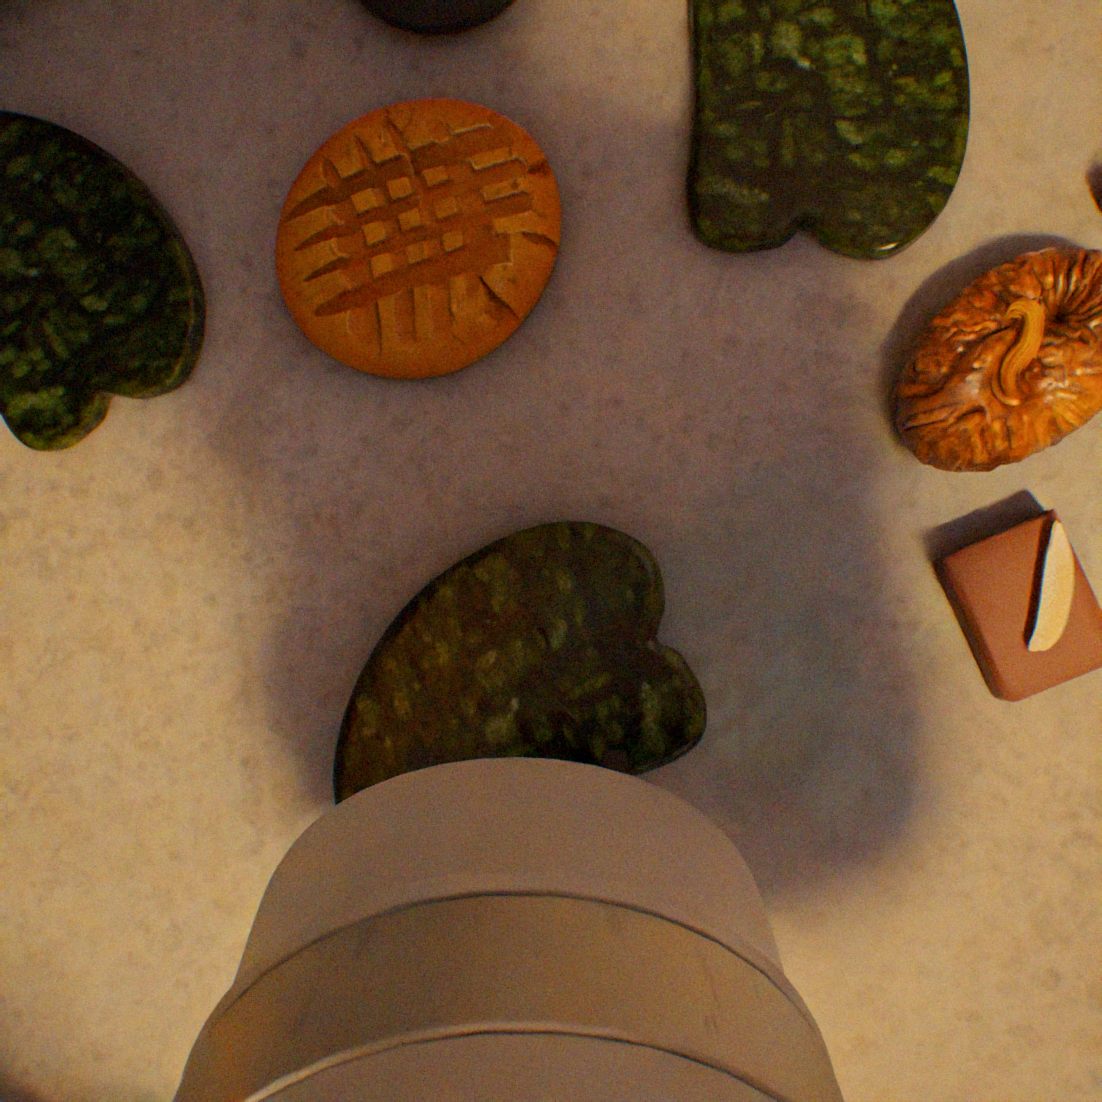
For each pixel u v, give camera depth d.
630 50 0.248
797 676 0.240
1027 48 0.236
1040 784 0.233
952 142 0.232
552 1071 0.102
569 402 0.249
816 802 0.240
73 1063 0.265
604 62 0.249
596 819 0.163
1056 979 0.232
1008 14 0.236
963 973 0.235
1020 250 0.235
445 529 0.253
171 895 0.262
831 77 0.236
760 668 0.242
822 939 0.240
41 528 0.268
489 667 0.244
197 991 0.261
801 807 0.241
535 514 0.250
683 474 0.245
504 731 0.244
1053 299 0.215
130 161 0.266
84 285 0.261
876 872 0.238
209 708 0.261
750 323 0.244
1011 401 0.216
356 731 0.249
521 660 0.243
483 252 0.241
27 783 0.268
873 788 0.238
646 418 0.247
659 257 0.247
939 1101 0.235
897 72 0.233
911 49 0.233
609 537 0.241
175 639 0.263
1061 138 0.234
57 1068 0.266
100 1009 0.264
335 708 0.257
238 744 0.260
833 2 0.236
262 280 0.261
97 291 0.260
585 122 0.250
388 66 0.257
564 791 0.168
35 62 0.270
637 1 0.248
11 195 0.264
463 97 0.254
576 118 0.250
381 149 0.244
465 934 0.119
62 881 0.266
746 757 0.242
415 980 0.113
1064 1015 0.232
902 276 0.239
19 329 0.263
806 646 0.241
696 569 0.245
